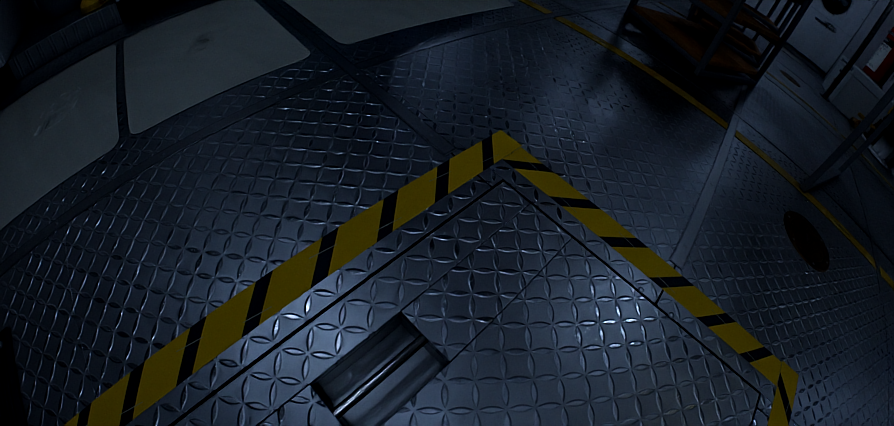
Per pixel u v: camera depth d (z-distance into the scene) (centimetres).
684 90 96.0
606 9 131.7
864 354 46.6
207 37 61.1
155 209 34.2
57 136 33.1
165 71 50.9
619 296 44.6
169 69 51.5
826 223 73.4
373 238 41.5
